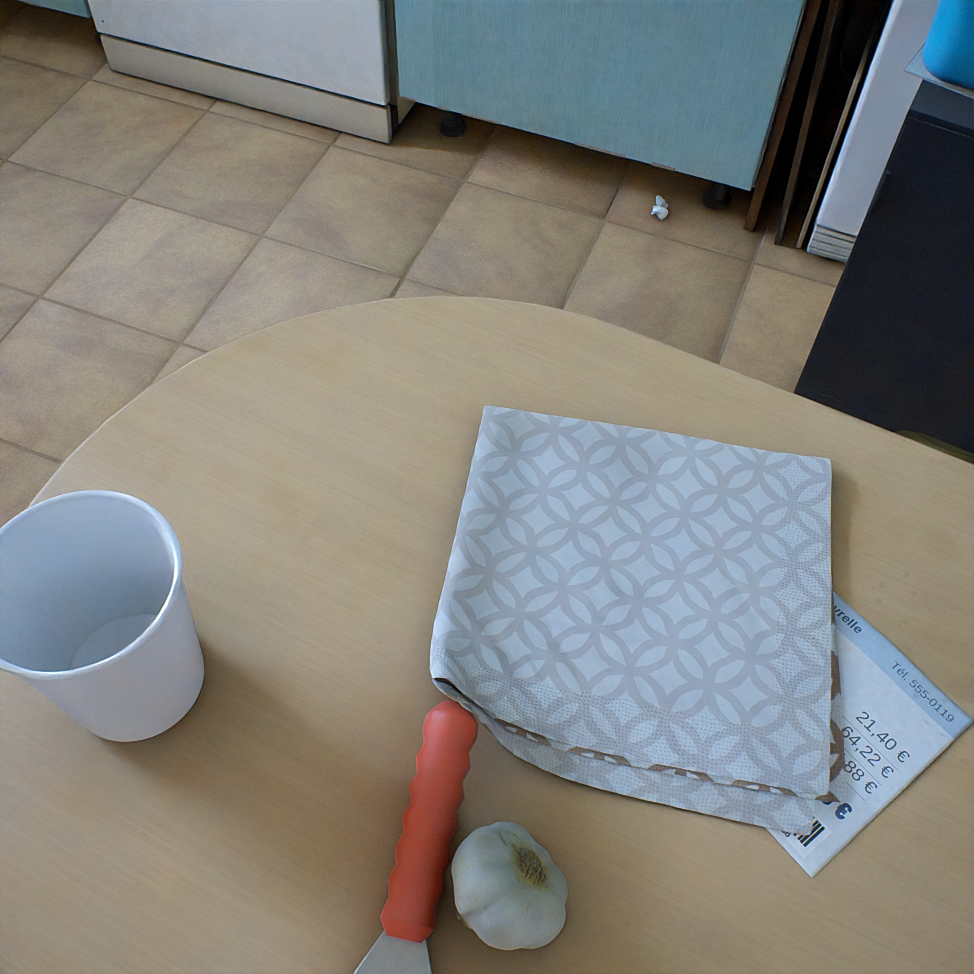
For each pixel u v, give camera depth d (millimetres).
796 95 1642
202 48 1831
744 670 461
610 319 1634
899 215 1004
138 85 1949
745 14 1421
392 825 423
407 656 466
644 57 1531
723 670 460
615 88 1591
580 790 433
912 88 1413
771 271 1703
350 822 424
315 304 1638
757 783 433
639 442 525
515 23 1566
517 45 1595
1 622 396
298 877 411
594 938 401
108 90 1939
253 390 550
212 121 1892
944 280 1034
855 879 415
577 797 432
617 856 418
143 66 1924
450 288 1664
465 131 1890
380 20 1651
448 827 400
